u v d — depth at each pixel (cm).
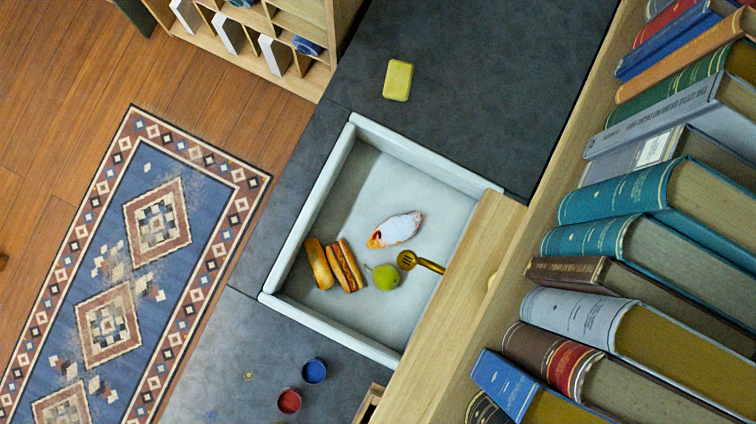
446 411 59.9
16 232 267.0
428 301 192.5
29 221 267.2
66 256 266.0
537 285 60.5
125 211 266.9
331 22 156.8
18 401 263.1
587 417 41.9
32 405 263.0
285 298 185.8
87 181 268.0
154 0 236.2
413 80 178.7
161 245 266.2
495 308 60.4
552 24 179.4
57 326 264.6
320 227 197.1
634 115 50.9
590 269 43.5
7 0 271.9
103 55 270.5
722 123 39.0
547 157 177.7
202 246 266.1
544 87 178.6
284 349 175.3
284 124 268.9
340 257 191.7
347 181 197.7
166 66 270.2
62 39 270.9
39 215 267.3
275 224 176.9
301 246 193.9
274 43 225.8
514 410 43.5
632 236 41.8
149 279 265.5
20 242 266.8
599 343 40.2
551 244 56.9
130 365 263.9
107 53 270.5
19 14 271.6
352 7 169.2
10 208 267.5
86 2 271.7
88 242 266.3
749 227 38.7
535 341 50.5
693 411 38.6
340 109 178.3
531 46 179.1
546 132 178.0
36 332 264.5
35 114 269.4
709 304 41.3
